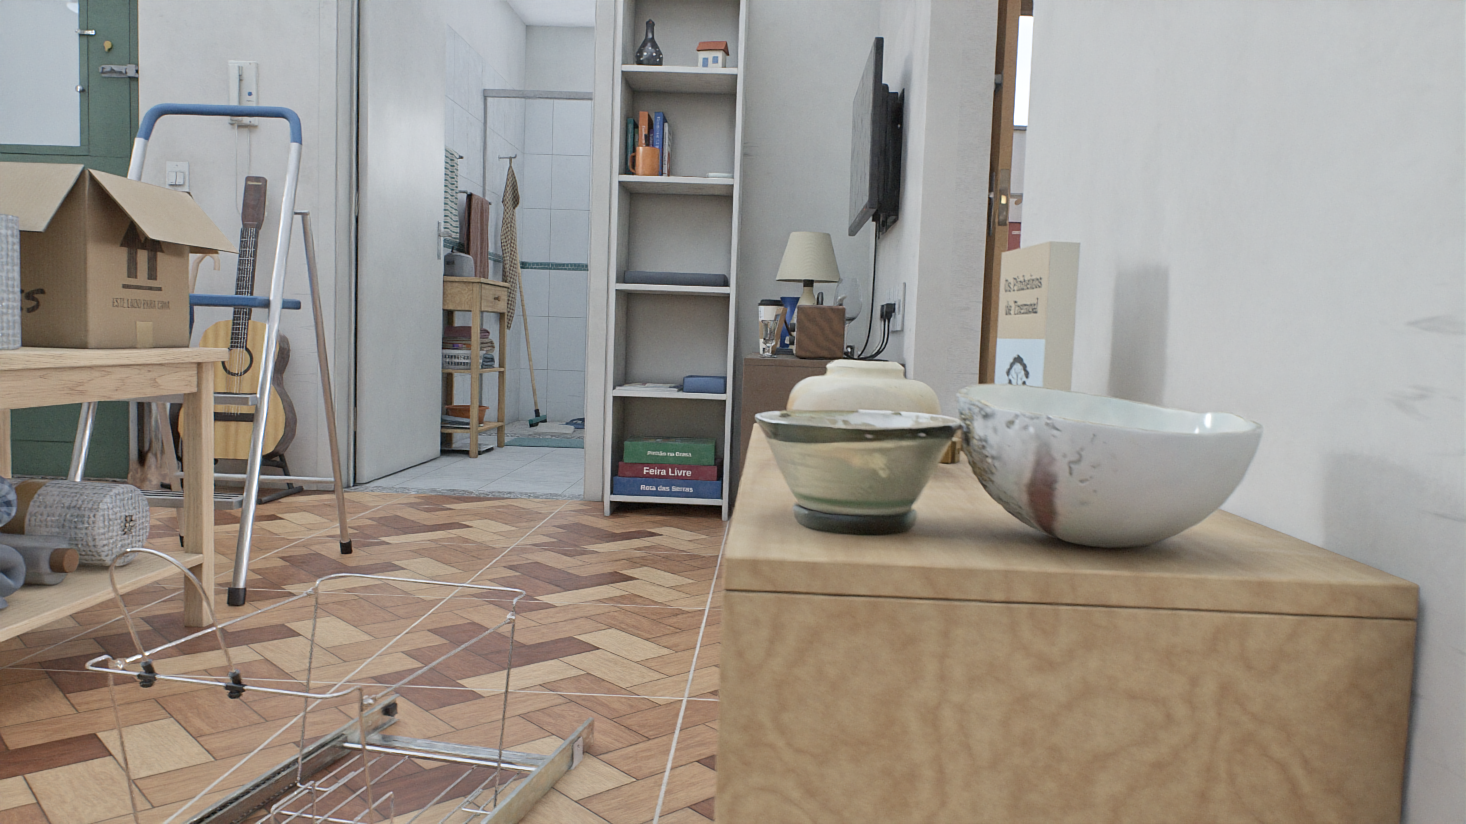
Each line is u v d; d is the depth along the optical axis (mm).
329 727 1572
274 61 3684
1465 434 488
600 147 3662
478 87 5716
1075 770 522
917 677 521
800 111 3645
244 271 3606
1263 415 689
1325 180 622
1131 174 965
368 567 2615
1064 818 524
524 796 1302
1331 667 514
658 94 3645
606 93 3647
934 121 2363
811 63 3632
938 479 841
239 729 1552
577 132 6775
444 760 1415
